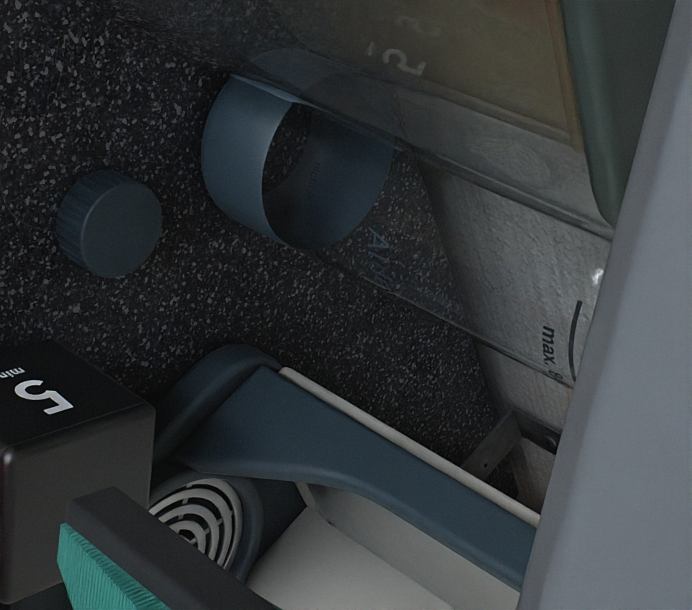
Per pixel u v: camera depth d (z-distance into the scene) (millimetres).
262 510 605
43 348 509
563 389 754
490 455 813
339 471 528
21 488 446
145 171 522
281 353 628
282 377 572
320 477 532
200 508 581
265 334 614
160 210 512
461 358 749
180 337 573
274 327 617
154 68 505
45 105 475
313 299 630
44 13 460
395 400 716
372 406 702
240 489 588
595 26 263
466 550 489
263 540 635
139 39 495
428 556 554
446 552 533
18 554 456
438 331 721
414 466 519
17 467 441
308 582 619
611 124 282
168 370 576
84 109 489
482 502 499
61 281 512
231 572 614
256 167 509
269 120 507
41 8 459
